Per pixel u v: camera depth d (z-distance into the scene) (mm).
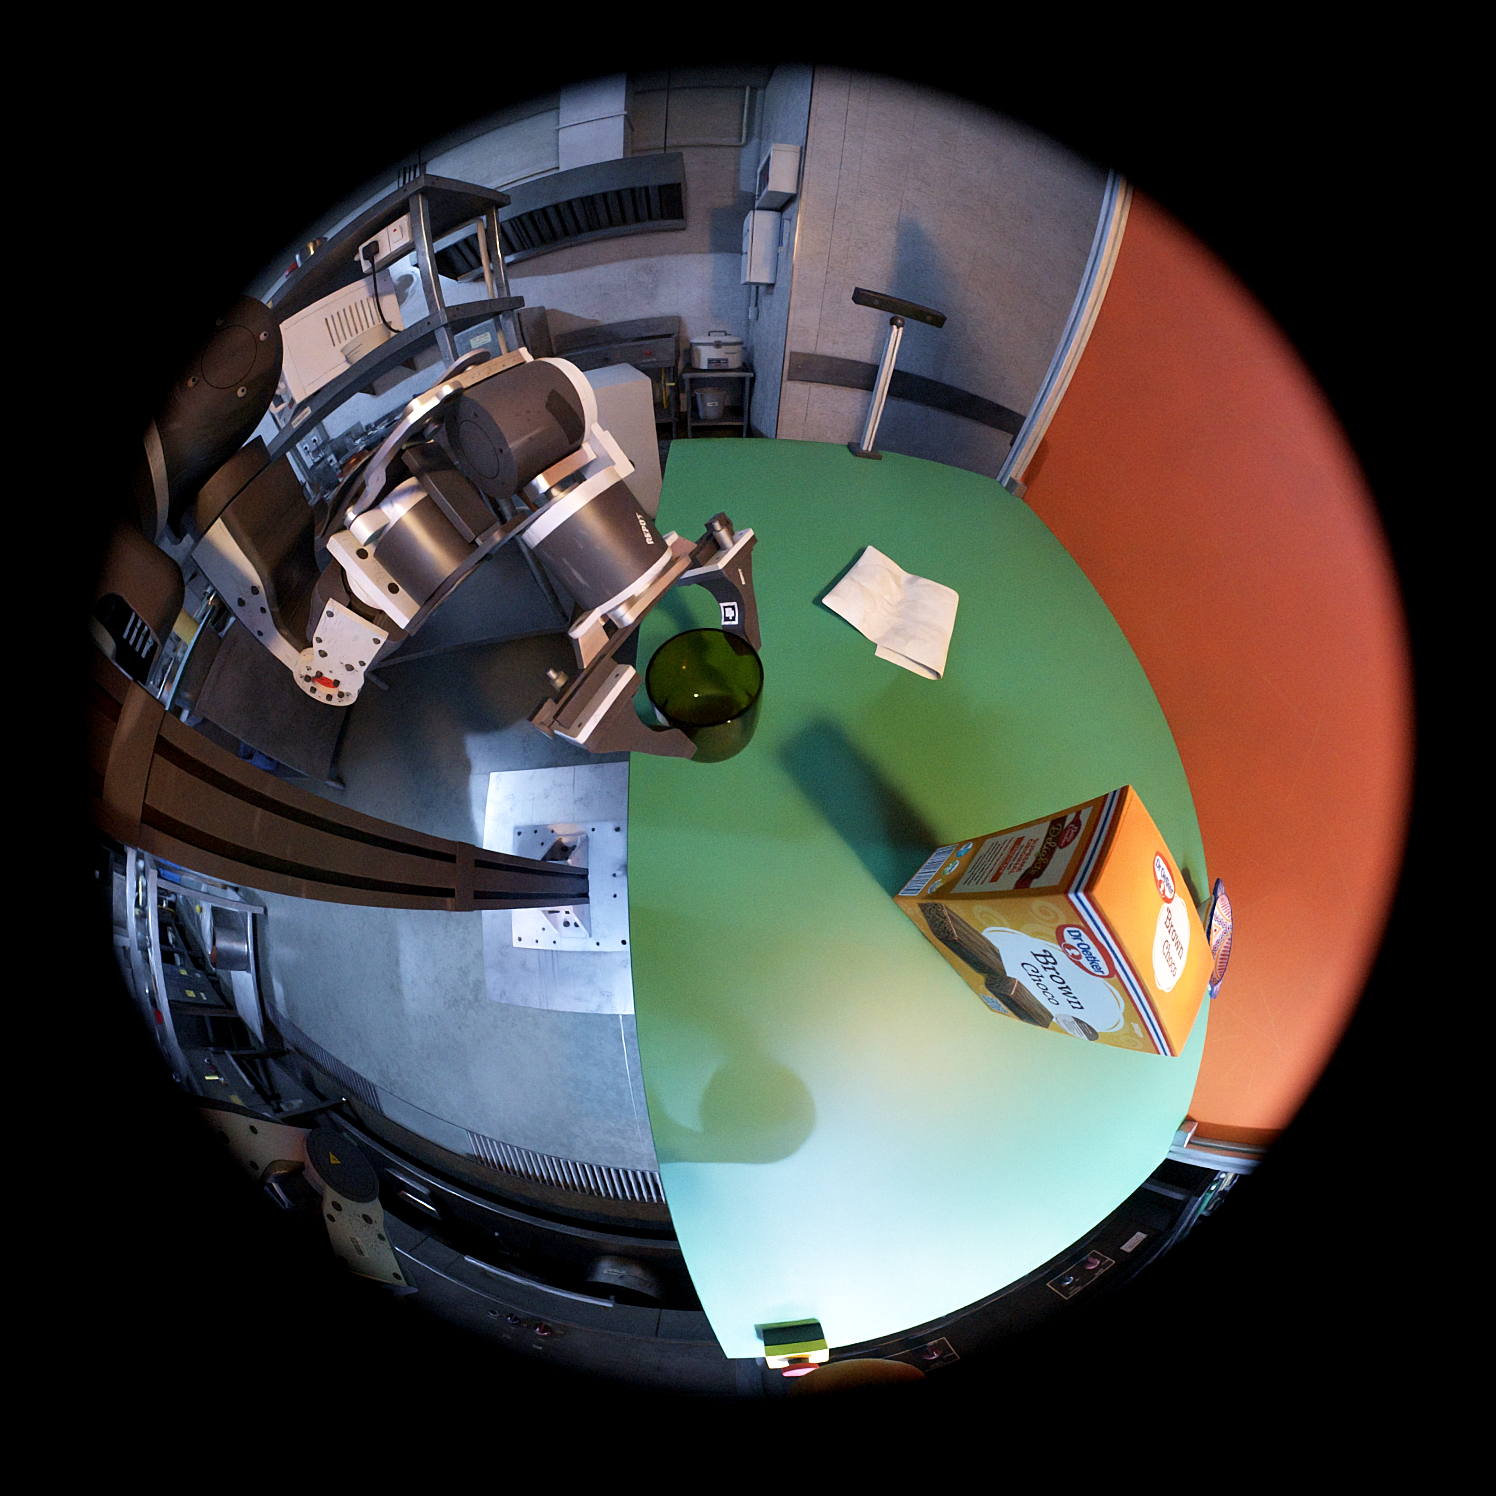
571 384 95
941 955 222
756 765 285
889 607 366
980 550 451
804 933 231
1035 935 116
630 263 1049
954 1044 187
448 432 89
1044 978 121
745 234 656
